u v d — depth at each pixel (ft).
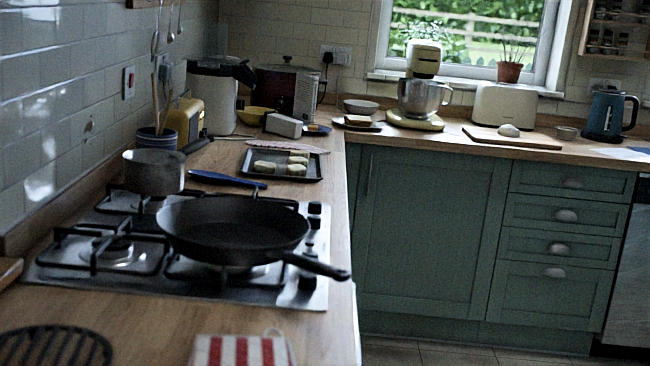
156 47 6.528
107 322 3.454
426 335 9.937
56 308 3.539
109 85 5.554
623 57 10.267
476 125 10.256
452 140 8.947
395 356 9.437
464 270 9.463
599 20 10.130
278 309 3.784
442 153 9.005
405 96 9.317
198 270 4.108
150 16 6.583
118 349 3.220
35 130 4.210
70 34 4.616
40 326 3.233
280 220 4.489
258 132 8.202
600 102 9.929
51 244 4.140
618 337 9.630
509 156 8.876
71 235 4.456
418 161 9.038
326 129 8.532
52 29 4.312
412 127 9.318
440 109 10.706
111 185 5.135
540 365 9.605
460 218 9.265
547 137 9.502
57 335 3.285
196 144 5.470
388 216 9.271
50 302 3.595
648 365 9.926
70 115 4.766
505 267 9.415
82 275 3.900
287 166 6.420
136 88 6.351
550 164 9.025
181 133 6.312
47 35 4.245
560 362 9.746
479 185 9.140
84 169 5.163
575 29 10.422
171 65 7.208
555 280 9.484
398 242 9.367
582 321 9.614
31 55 4.046
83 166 5.135
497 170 9.055
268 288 3.903
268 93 9.330
